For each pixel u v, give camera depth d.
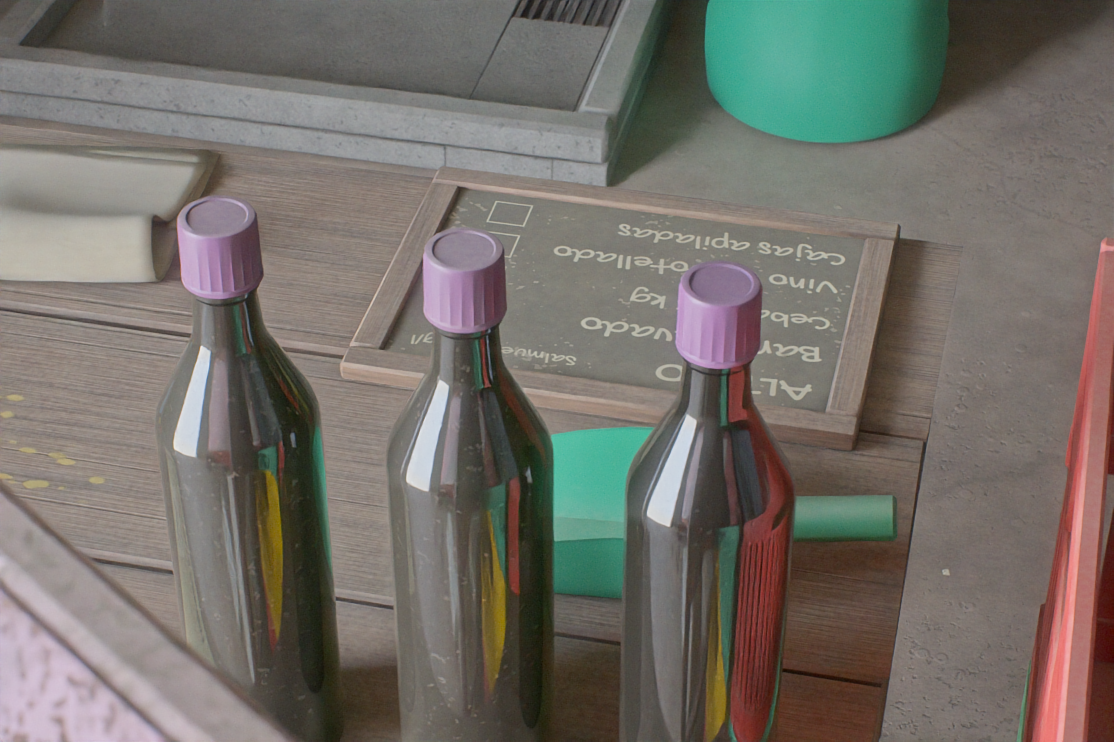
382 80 3.147
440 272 0.948
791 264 1.458
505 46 3.218
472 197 1.518
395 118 3.006
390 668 1.192
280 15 3.287
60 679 0.404
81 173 1.543
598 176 2.988
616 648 1.203
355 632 1.213
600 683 1.184
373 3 3.314
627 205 1.506
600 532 1.271
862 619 1.220
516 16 3.285
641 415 1.345
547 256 1.465
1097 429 1.028
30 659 0.409
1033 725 1.205
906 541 1.268
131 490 1.301
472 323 0.959
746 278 0.941
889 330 1.419
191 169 1.547
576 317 1.415
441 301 0.956
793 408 1.340
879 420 1.350
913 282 1.458
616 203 1.507
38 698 0.407
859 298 1.424
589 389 1.353
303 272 1.466
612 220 1.497
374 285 1.455
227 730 0.386
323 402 1.363
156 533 1.273
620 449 1.266
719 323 0.931
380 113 3.006
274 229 1.504
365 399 1.366
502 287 0.963
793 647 1.204
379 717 1.165
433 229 1.482
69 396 1.368
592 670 1.191
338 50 3.210
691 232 1.486
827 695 1.177
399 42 3.227
